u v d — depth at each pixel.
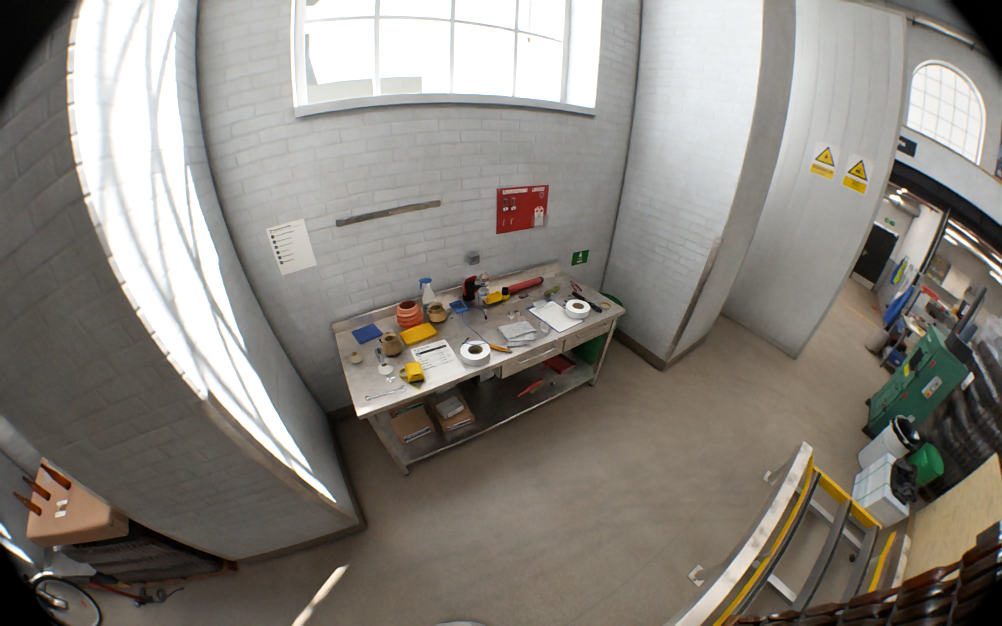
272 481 0.878
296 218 1.269
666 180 2.017
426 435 1.968
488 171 1.715
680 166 1.864
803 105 1.694
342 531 1.380
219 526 0.810
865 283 5.348
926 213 2.459
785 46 0.986
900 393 1.450
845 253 2.001
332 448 1.780
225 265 0.984
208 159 0.828
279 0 0.523
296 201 1.221
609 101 1.794
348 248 1.531
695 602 0.847
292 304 1.504
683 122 1.665
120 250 0.312
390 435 1.942
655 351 2.745
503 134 1.605
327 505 1.151
